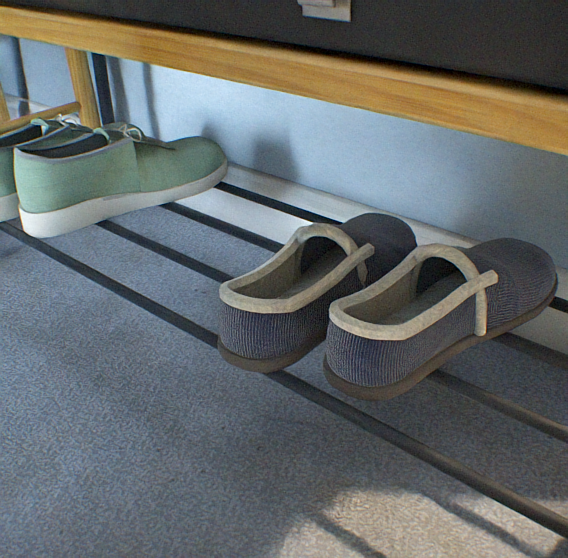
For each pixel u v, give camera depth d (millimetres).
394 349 608
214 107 1230
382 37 399
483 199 939
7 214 971
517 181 896
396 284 699
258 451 799
